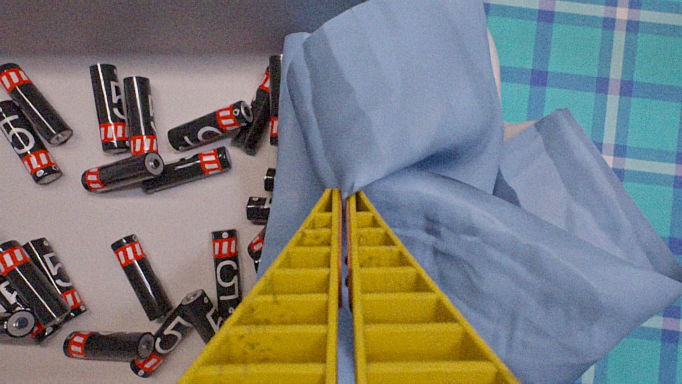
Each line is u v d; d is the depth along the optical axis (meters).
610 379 0.273
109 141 0.251
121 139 0.254
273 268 0.107
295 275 0.106
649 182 0.280
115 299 0.263
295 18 0.228
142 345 0.239
